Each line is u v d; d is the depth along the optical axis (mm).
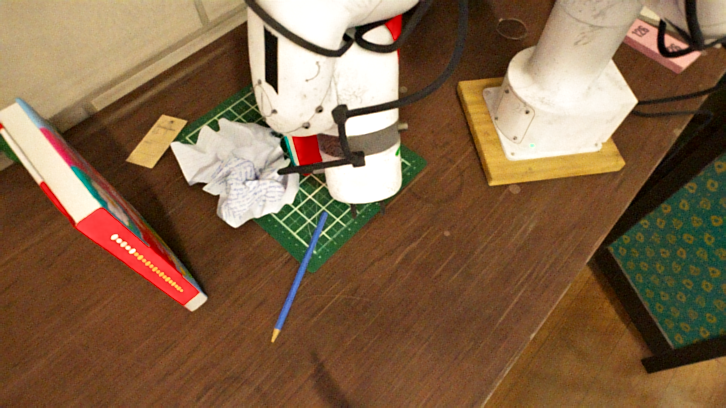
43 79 532
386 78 327
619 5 381
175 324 451
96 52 561
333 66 273
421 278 474
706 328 1010
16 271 484
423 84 626
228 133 569
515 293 463
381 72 322
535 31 682
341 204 520
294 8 233
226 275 479
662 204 1043
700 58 645
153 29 600
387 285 470
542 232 500
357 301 461
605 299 1356
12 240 505
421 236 500
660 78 625
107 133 586
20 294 470
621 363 1258
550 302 458
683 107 596
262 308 459
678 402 1202
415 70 641
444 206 520
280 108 296
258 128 559
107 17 544
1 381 425
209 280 476
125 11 557
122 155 567
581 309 1341
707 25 292
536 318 449
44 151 317
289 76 268
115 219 299
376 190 384
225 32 694
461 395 413
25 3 471
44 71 528
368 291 467
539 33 679
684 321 1069
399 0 260
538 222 507
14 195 537
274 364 429
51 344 442
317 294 466
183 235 505
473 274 475
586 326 1314
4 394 418
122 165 558
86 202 292
